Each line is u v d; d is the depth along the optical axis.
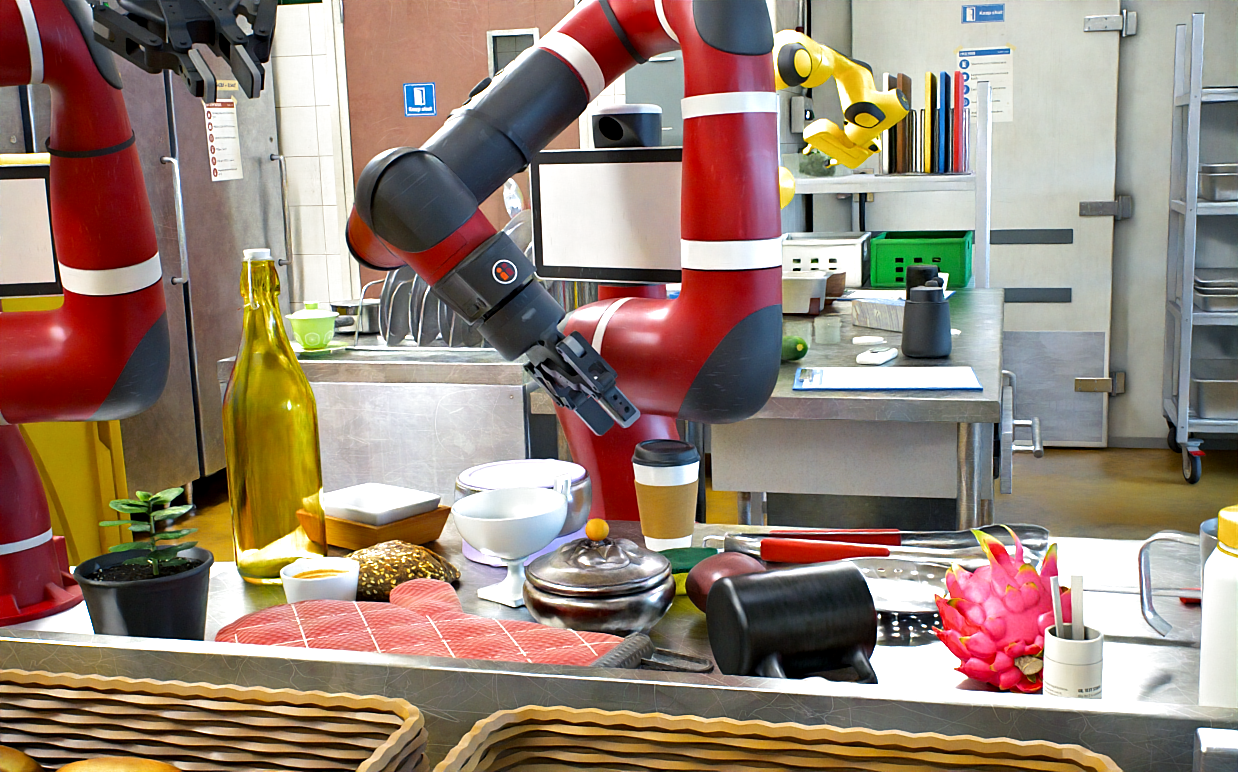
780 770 0.678
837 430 2.459
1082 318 5.527
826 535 1.346
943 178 4.049
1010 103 5.442
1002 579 0.987
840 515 3.595
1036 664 0.965
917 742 0.659
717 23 1.416
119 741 0.765
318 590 1.156
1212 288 4.910
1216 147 5.373
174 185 4.696
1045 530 1.310
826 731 0.669
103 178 1.503
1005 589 0.980
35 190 1.652
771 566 1.317
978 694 0.802
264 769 0.744
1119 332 5.583
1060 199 5.465
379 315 2.675
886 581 1.238
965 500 2.358
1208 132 5.370
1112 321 5.581
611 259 1.661
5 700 0.778
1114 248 5.529
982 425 2.398
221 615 1.219
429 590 1.133
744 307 1.459
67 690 0.765
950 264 4.126
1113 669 1.040
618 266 1.657
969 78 5.462
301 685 0.894
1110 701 0.787
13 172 1.644
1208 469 5.251
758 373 1.481
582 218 1.676
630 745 0.693
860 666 1.009
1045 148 5.444
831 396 2.358
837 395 2.366
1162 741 0.769
